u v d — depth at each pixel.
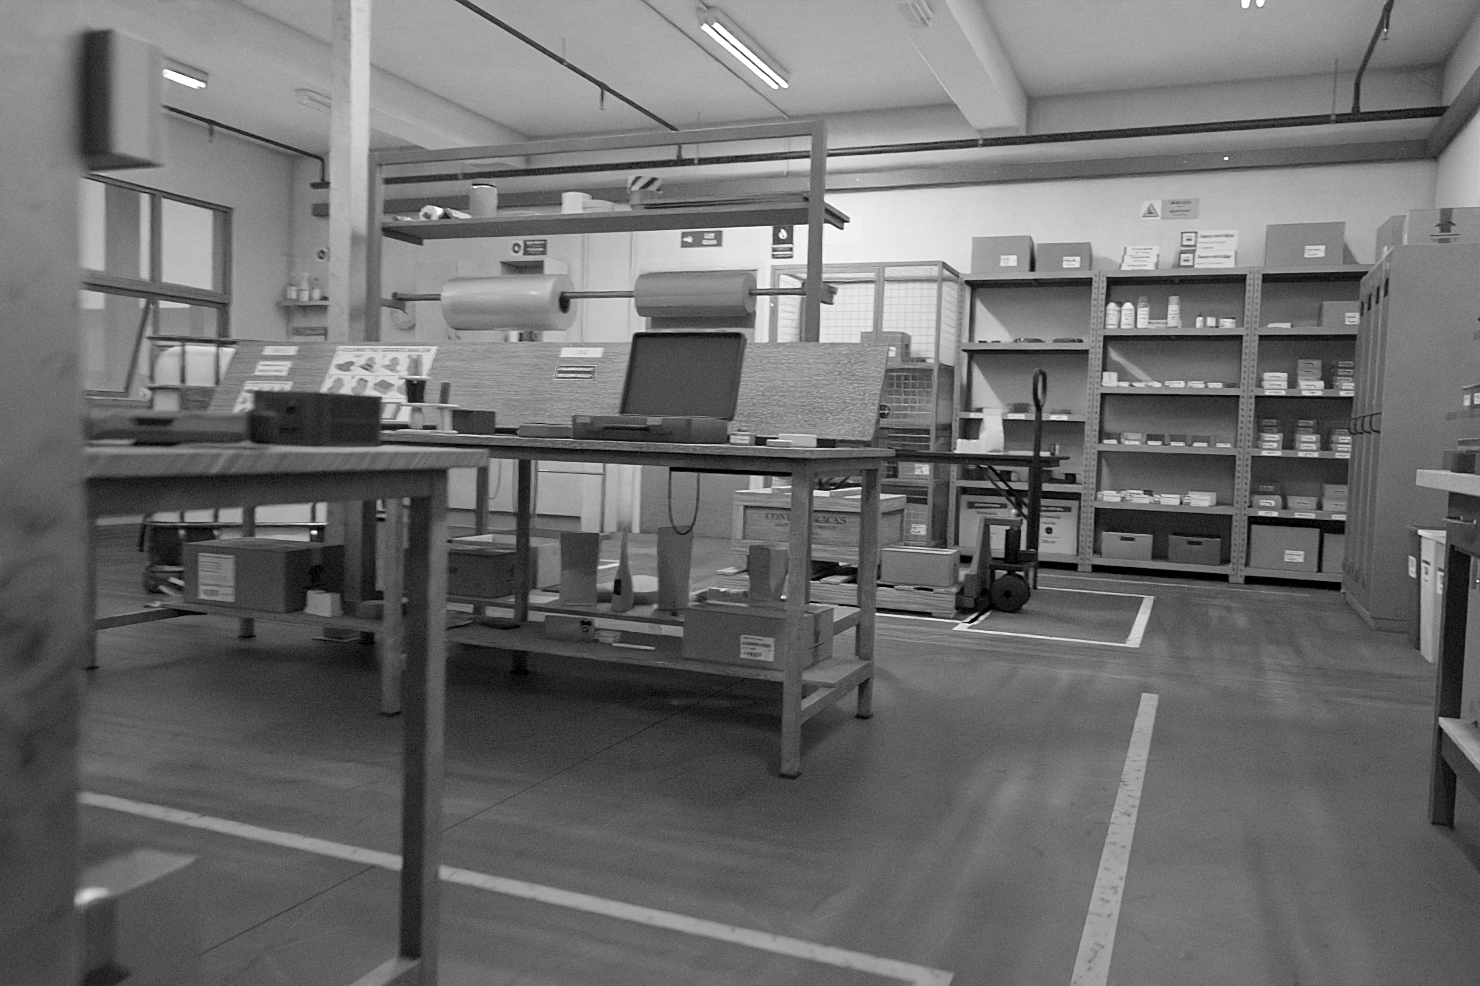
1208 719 3.531
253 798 2.506
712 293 3.779
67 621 0.789
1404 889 2.212
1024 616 5.480
